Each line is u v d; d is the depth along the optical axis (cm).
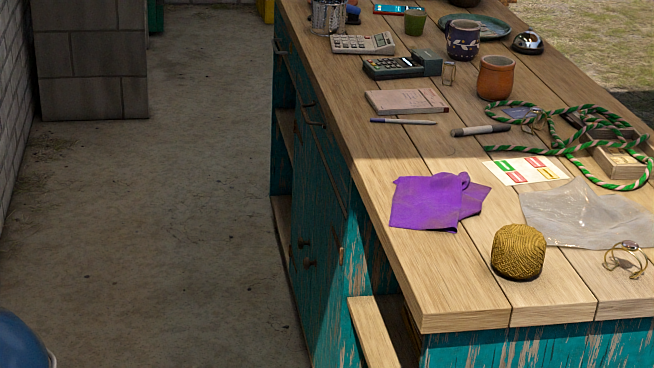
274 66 294.7
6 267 284.5
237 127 390.4
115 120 390.4
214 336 258.9
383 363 172.7
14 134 335.9
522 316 128.1
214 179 345.9
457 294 129.0
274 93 299.4
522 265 130.1
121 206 323.5
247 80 441.0
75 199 326.2
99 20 368.2
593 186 162.1
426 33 237.2
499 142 177.2
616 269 137.2
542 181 162.6
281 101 301.3
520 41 225.8
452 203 152.5
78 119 387.5
